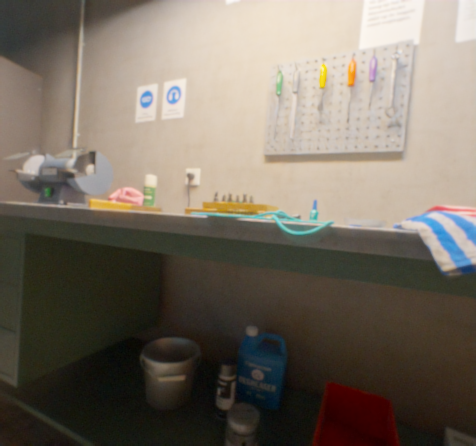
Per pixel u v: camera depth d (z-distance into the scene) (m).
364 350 1.097
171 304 1.497
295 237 0.463
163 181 1.523
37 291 0.880
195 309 1.432
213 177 1.390
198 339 1.424
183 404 1.021
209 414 0.980
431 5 1.008
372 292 1.086
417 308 1.022
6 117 1.689
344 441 0.895
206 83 1.410
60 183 1.046
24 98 1.768
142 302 1.327
